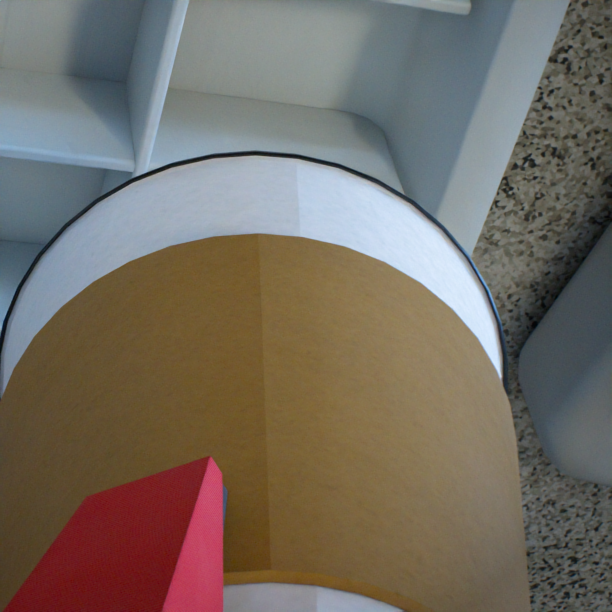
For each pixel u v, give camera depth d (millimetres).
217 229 185
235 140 280
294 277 173
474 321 193
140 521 129
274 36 285
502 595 144
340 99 294
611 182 313
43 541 150
